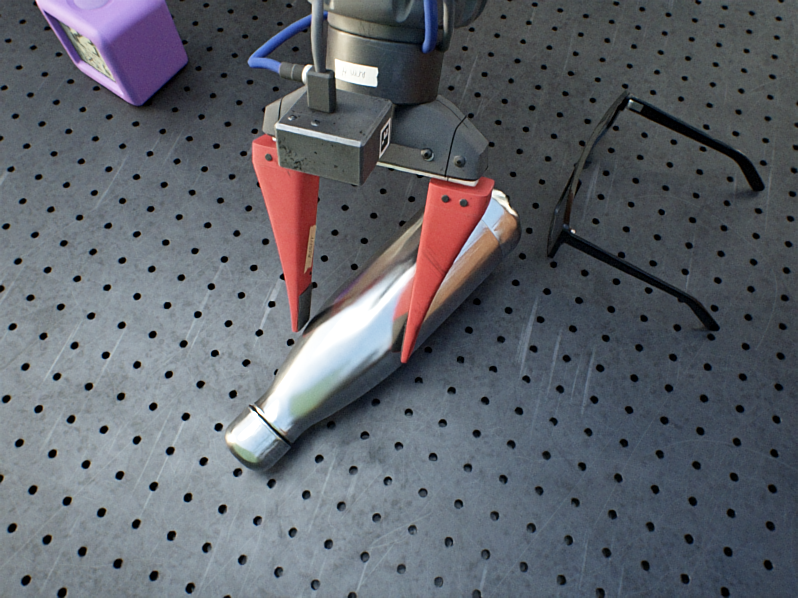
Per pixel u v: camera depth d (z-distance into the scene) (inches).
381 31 11.92
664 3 24.64
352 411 18.00
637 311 19.37
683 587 16.28
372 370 16.43
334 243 20.20
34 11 24.03
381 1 11.08
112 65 20.33
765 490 17.28
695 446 17.73
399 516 16.87
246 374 18.40
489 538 16.68
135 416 17.87
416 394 18.22
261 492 17.07
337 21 12.28
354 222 20.53
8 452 17.44
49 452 17.49
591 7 24.53
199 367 18.47
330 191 21.00
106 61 20.23
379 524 16.78
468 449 17.60
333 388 16.21
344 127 10.94
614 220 20.68
